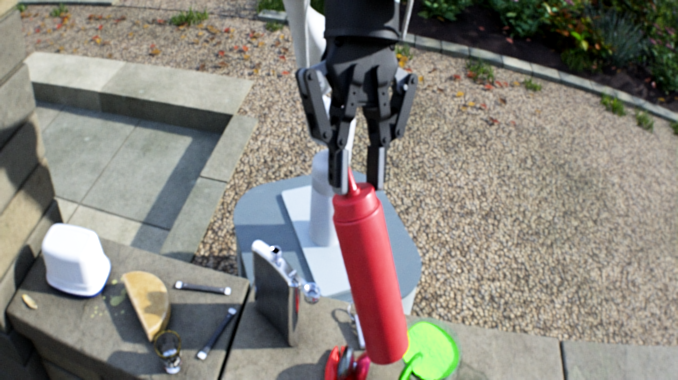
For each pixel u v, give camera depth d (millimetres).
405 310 1206
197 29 2893
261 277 816
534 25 3093
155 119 2297
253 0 3297
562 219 1893
